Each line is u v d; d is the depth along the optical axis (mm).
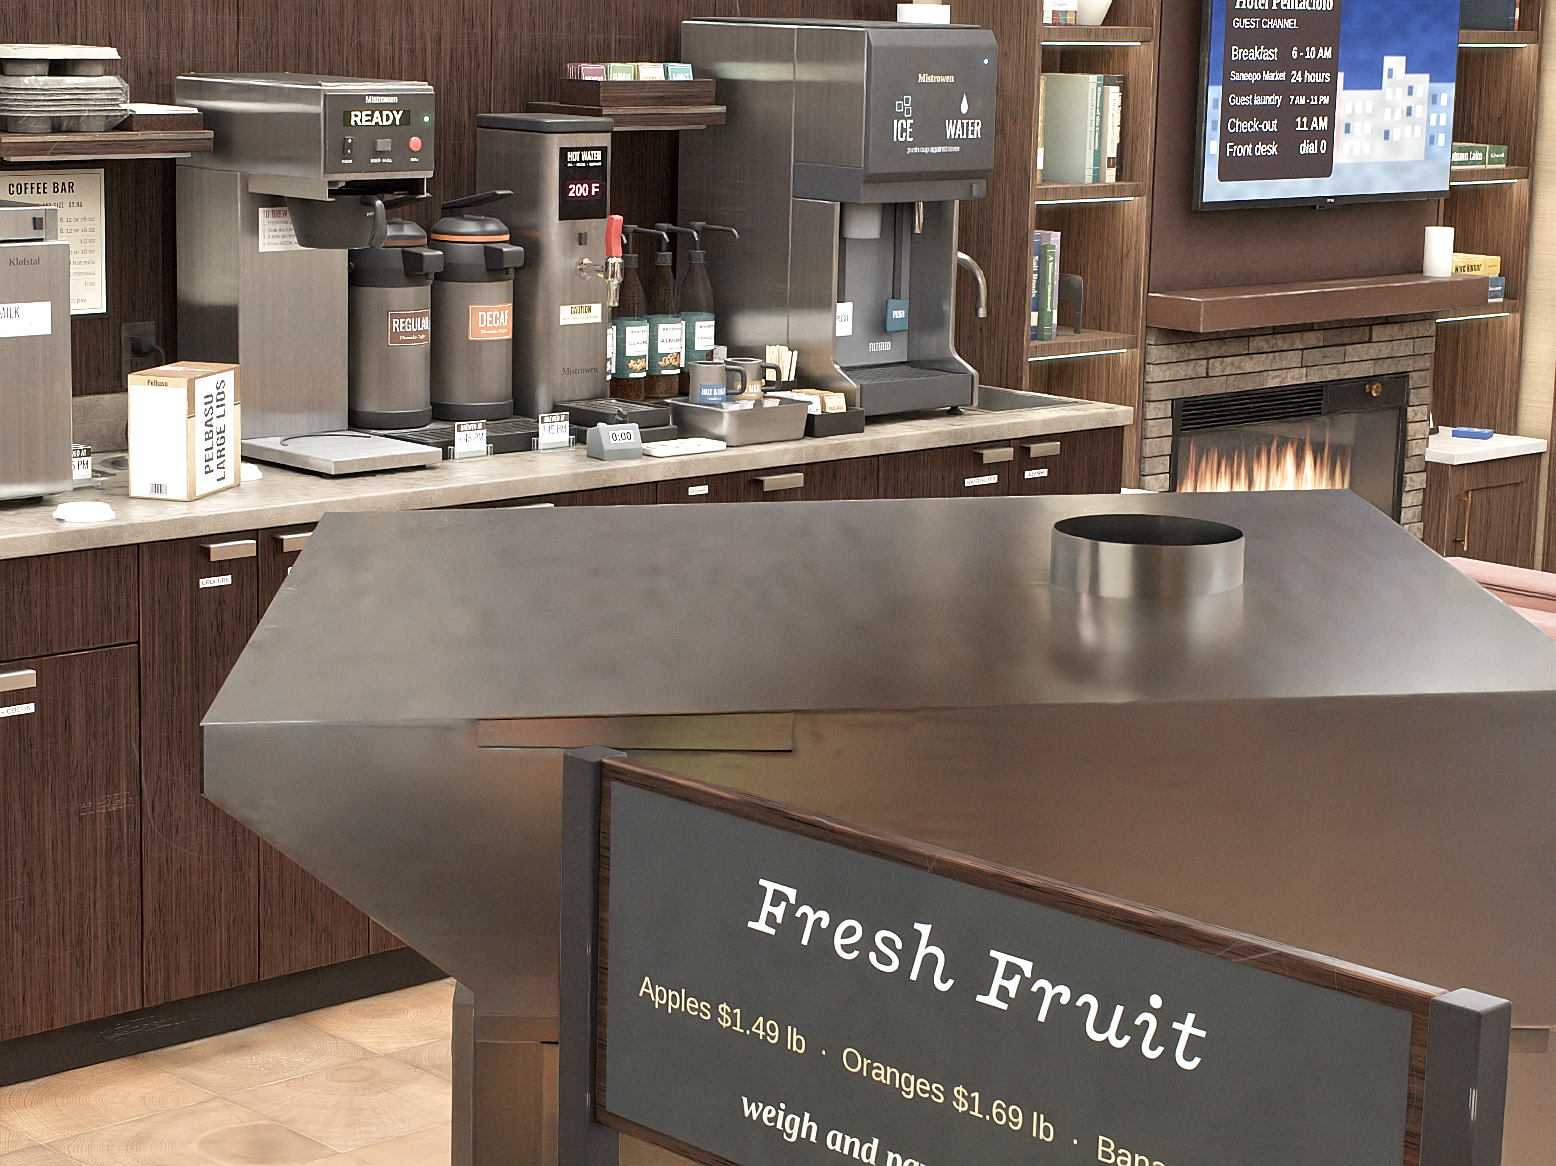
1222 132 7312
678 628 2405
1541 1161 2216
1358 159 7681
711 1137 1677
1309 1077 1394
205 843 5285
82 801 5108
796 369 6403
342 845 2142
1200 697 2152
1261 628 2369
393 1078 5260
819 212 6310
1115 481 6760
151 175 5773
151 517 5111
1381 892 2177
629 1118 1723
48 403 5152
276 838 2140
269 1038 5438
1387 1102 1366
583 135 6042
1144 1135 1465
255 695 2207
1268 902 2175
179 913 5270
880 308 6575
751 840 1630
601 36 6449
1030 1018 1507
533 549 2741
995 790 2153
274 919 5406
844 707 2141
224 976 5352
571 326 6092
